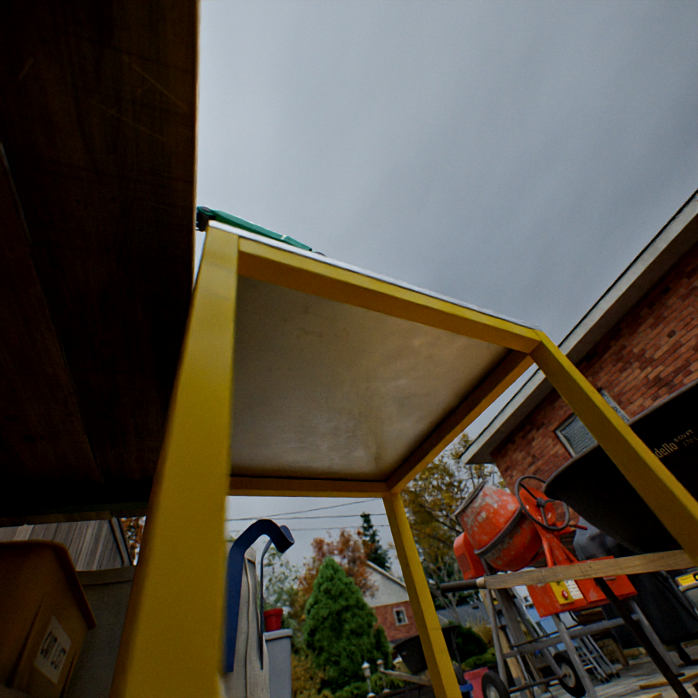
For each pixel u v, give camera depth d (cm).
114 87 38.9
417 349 61.9
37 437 73.9
